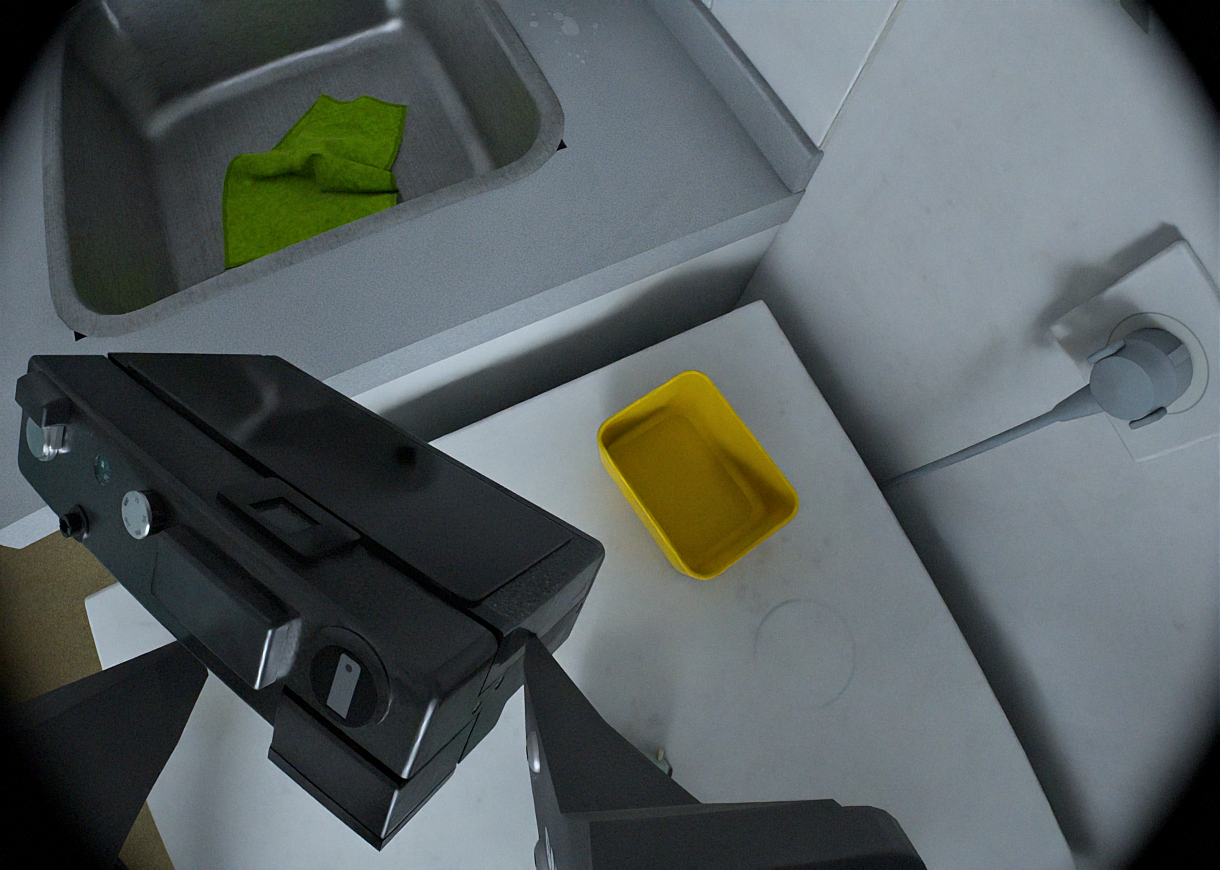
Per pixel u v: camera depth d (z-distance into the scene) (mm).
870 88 343
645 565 405
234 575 98
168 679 101
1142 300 238
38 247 376
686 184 431
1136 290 239
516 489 413
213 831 330
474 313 386
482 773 357
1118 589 318
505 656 110
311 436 141
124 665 96
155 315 365
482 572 116
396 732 90
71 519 113
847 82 346
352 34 640
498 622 105
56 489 119
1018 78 257
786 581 409
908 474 428
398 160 608
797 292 510
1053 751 422
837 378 508
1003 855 361
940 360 389
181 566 98
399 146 614
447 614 103
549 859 77
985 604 442
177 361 148
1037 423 295
